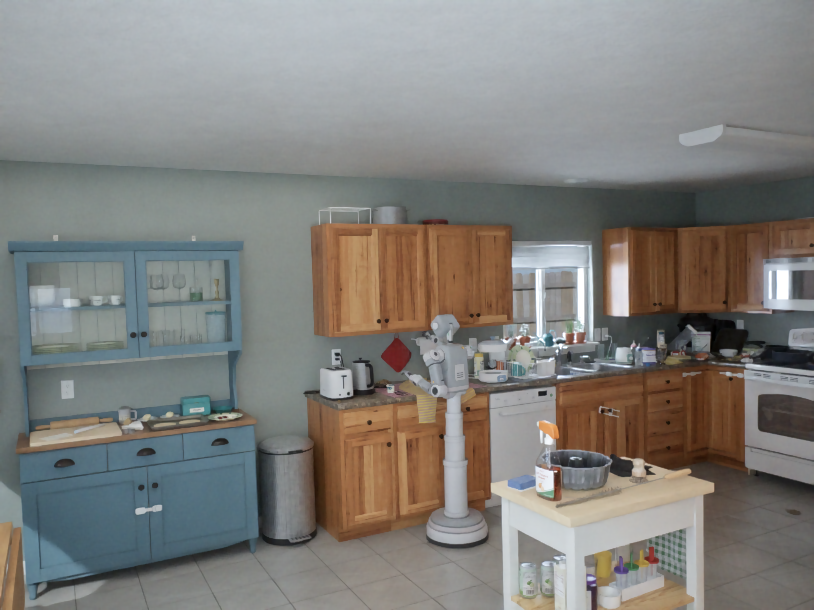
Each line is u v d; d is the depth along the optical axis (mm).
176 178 4356
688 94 2869
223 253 4183
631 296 5810
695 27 2075
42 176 4005
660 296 5969
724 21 2032
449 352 4269
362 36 2073
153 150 3748
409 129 3397
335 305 4543
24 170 3961
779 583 3646
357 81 2544
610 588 2550
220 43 2099
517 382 4929
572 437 5153
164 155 3903
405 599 3584
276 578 3879
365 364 4589
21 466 3620
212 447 4085
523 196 5636
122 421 4144
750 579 3702
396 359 5101
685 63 2436
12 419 3975
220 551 4291
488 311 5127
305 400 4810
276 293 4686
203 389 4478
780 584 3634
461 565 3984
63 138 3381
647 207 6299
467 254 5014
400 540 4388
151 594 3723
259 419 4660
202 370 4471
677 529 2488
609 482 2577
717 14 1974
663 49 2274
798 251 5386
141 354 3982
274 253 4670
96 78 2418
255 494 4217
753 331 6119
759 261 5693
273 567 4030
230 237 4528
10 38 2008
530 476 2581
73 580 3933
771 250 5608
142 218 4269
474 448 4741
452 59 2317
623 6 1895
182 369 4412
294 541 4290
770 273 5513
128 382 4263
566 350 5889
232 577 3909
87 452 3767
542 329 5873
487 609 3452
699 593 2547
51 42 2050
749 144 3664
